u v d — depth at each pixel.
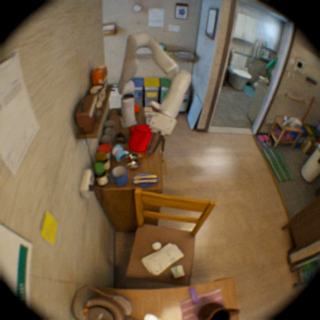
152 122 0.704
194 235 1.155
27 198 0.340
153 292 0.670
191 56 2.125
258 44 2.976
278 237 1.510
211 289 0.676
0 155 0.242
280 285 1.128
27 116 0.337
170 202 0.893
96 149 1.061
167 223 1.652
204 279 1.287
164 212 1.727
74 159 0.692
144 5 1.641
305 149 2.399
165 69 0.693
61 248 0.484
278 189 1.931
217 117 2.815
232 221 1.670
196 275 1.316
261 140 2.484
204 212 0.915
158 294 0.664
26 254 0.279
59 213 0.517
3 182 0.251
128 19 1.799
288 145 2.533
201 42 1.954
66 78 0.547
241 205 1.793
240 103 3.241
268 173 2.102
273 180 2.028
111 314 0.371
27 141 0.347
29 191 0.353
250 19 2.480
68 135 0.624
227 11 1.194
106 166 0.996
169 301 0.640
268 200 1.830
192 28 1.946
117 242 1.496
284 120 2.208
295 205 1.768
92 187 0.778
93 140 0.990
